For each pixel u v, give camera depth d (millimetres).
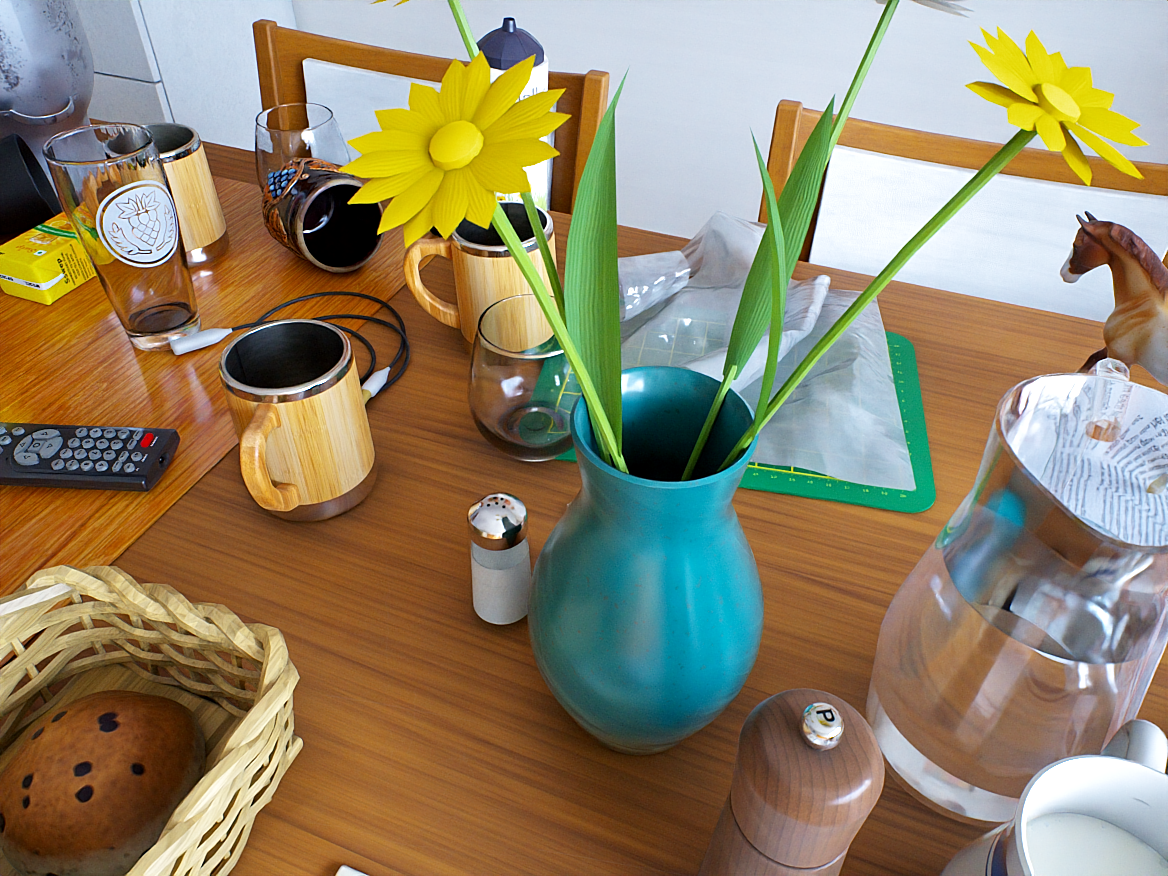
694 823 430
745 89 1681
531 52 688
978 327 770
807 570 554
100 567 449
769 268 330
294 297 780
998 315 785
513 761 452
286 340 567
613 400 307
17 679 447
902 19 1511
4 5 800
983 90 205
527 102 193
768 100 1678
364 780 443
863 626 522
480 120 196
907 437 650
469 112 199
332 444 542
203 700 466
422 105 205
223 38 1764
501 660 498
